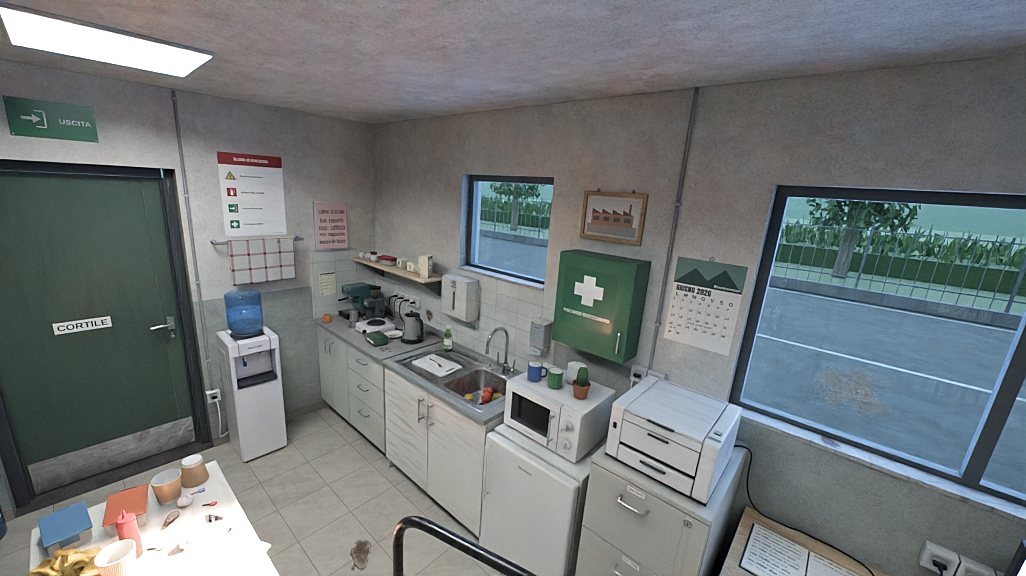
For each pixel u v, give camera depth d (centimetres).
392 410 275.8
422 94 219.1
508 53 144.8
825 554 157.6
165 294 274.9
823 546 161.4
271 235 303.8
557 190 228.5
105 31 140.1
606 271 196.0
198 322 279.9
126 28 140.9
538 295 249.0
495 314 277.4
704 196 176.8
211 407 297.5
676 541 141.5
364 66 172.4
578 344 213.5
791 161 153.9
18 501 236.4
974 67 119.5
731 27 110.8
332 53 157.1
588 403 190.0
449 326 288.8
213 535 148.9
